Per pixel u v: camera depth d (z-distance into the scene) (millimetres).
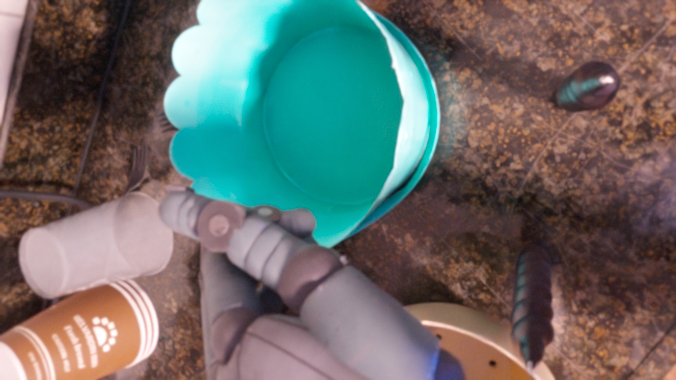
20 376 341
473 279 385
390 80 390
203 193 350
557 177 348
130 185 500
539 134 350
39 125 486
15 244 540
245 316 135
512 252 369
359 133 406
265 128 446
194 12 466
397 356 117
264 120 445
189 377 538
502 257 373
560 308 360
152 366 562
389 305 128
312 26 399
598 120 332
